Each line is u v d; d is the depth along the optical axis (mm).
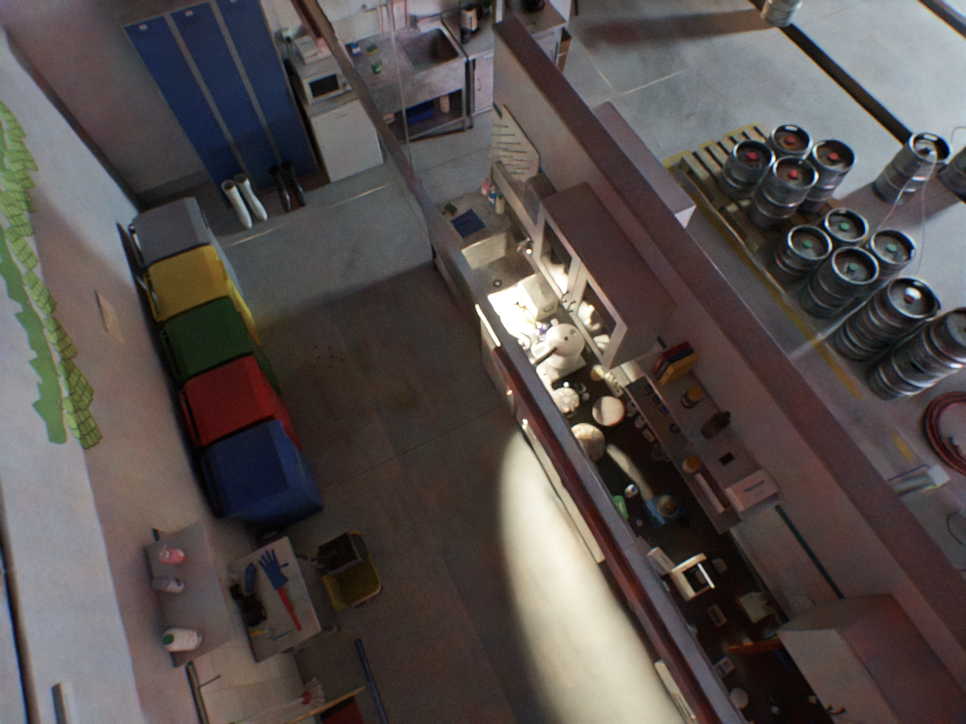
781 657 3363
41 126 4006
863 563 2592
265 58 4782
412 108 6167
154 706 2310
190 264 4493
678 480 3829
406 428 4915
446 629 4276
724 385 3010
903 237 5050
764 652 3409
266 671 3587
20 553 1961
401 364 5160
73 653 1995
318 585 4215
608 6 7154
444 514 4620
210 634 2655
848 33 6950
